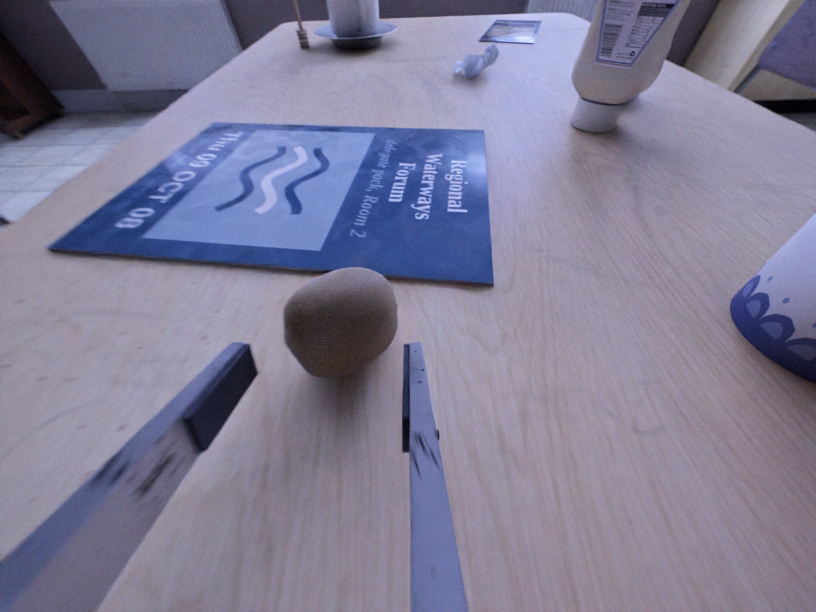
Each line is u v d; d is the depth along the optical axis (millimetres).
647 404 127
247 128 314
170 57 2117
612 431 120
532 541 99
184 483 112
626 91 259
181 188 241
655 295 164
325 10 1996
